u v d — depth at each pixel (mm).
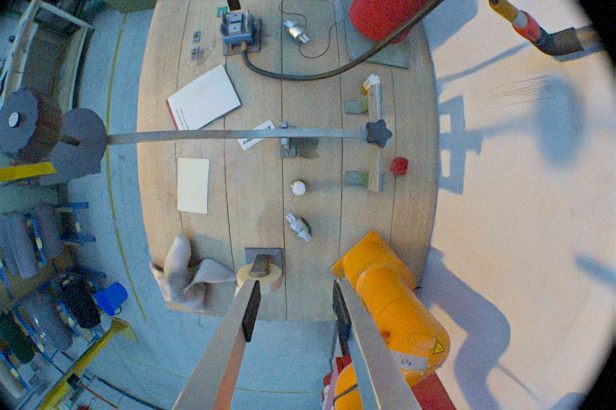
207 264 416
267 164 391
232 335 61
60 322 814
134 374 1919
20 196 786
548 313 97
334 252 427
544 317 102
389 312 243
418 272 438
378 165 286
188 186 401
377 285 306
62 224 1365
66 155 125
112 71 1086
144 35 1030
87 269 1462
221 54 343
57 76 889
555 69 68
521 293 155
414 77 344
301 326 1515
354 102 358
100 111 1160
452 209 348
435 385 267
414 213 407
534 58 95
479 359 196
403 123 368
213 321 1530
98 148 149
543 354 79
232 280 432
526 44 97
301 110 369
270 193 403
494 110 206
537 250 140
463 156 304
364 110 340
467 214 301
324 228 416
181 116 364
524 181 167
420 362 160
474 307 251
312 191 401
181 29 324
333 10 316
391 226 415
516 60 128
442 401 221
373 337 58
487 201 248
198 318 1530
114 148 1232
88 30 937
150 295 1503
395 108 362
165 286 371
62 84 919
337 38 334
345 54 341
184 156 389
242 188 402
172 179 399
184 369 1741
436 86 349
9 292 500
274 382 1718
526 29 57
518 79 138
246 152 387
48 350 1945
